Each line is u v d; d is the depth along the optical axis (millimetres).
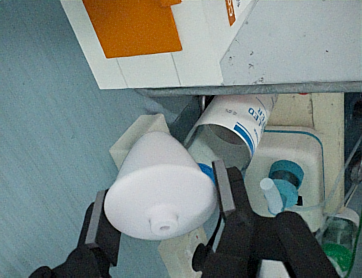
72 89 355
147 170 149
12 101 296
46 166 331
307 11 291
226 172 161
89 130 379
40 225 327
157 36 200
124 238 443
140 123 443
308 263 112
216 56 198
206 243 587
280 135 524
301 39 308
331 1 278
